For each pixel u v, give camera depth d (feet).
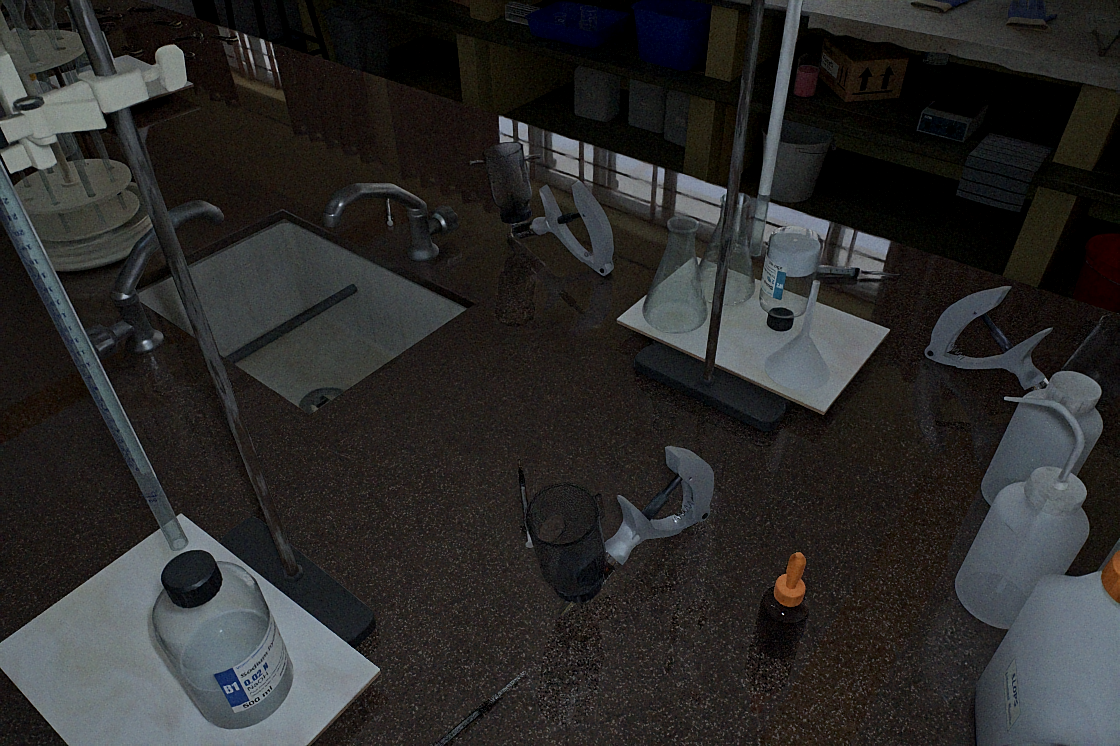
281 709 2.256
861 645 2.475
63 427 3.285
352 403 3.362
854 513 2.866
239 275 4.603
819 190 10.825
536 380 3.450
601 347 3.613
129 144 1.655
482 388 3.417
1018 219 10.147
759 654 2.458
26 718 2.350
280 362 4.709
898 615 2.551
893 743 2.245
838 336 3.485
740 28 9.584
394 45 15.486
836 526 2.824
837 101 9.378
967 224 10.079
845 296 3.874
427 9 12.386
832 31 8.723
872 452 3.090
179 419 3.308
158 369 3.557
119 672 2.351
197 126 5.553
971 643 2.472
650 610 2.583
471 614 2.584
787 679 2.395
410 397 3.383
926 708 2.319
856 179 11.042
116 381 3.500
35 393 3.450
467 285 4.009
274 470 3.080
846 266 4.071
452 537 2.820
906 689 2.364
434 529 2.849
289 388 4.538
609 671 2.426
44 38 3.920
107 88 1.554
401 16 12.403
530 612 2.586
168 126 5.563
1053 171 7.955
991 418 3.219
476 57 11.976
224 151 5.241
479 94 12.334
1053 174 7.907
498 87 12.602
